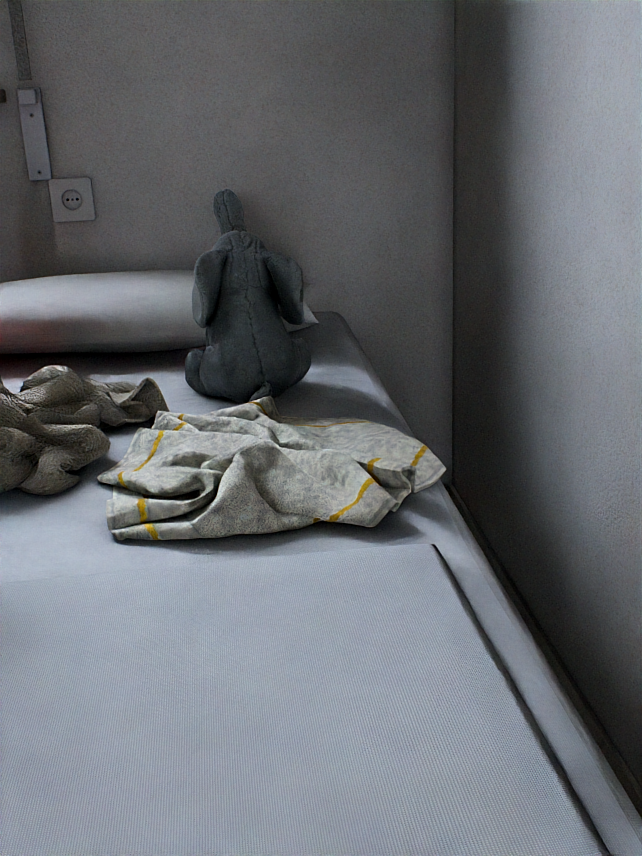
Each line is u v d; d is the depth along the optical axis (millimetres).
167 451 1021
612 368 1125
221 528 827
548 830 470
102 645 656
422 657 624
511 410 1573
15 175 1796
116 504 865
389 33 1775
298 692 591
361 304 1940
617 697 1186
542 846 460
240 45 1758
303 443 1001
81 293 1489
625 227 1059
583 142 1168
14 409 1031
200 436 1031
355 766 521
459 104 1781
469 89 1700
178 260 1877
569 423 1291
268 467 889
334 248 1898
